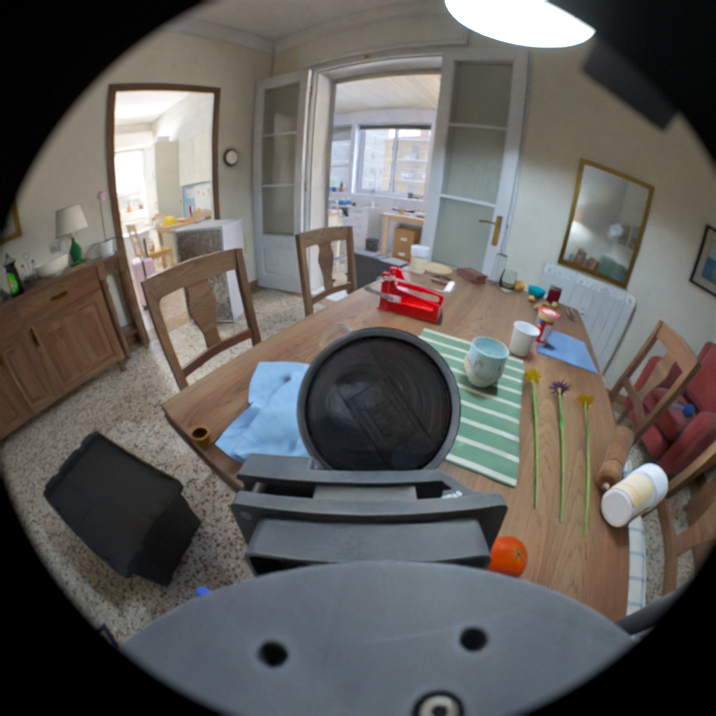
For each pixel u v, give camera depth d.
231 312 2.203
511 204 1.517
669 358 0.724
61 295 0.978
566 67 0.892
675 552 0.319
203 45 1.120
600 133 1.035
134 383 1.498
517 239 1.702
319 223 2.678
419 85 2.391
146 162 2.913
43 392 0.965
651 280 1.268
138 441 1.143
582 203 1.327
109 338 1.377
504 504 0.087
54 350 1.009
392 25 1.162
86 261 1.174
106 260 1.302
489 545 0.094
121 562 0.448
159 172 2.927
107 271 1.486
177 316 2.323
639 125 0.843
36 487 0.669
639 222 1.152
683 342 0.645
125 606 0.486
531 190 1.488
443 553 0.073
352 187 4.602
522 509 0.353
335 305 0.897
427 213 1.872
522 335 0.698
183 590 0.636
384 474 0.108
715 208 0.746
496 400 0.564
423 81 2.250
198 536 0.839
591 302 1.571
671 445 0.985
